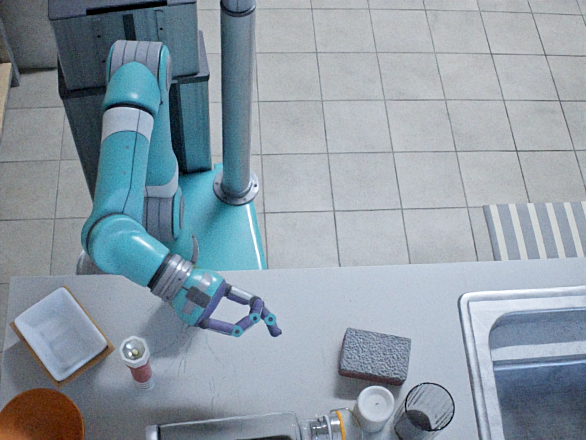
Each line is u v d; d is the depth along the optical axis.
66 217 2.212
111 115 1.021
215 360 1.099
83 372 1.048
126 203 0.998
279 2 2.678
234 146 1.388
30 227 2.188
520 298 1.176
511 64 2.618
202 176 1.559
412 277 1.184
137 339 0.959
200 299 0.927
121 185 0.990
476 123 2.481
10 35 2.321
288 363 1.104
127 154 1.004
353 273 1.181
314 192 2.312
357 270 1.184
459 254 2.245
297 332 1.128
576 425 1.310
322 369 1.103
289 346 1.117
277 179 2.324
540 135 2.478
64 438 1.017
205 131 1.458
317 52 2.578
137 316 1.122
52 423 1.026
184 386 1.077
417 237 2.262
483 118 2.493
